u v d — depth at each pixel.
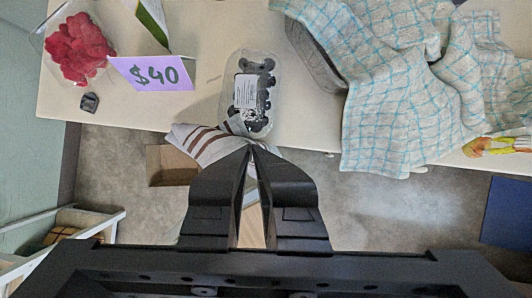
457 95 0.221
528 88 0.237
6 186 0.876
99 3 0.314
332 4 0.210
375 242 1.038
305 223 0.064
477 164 0.258
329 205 1.062
